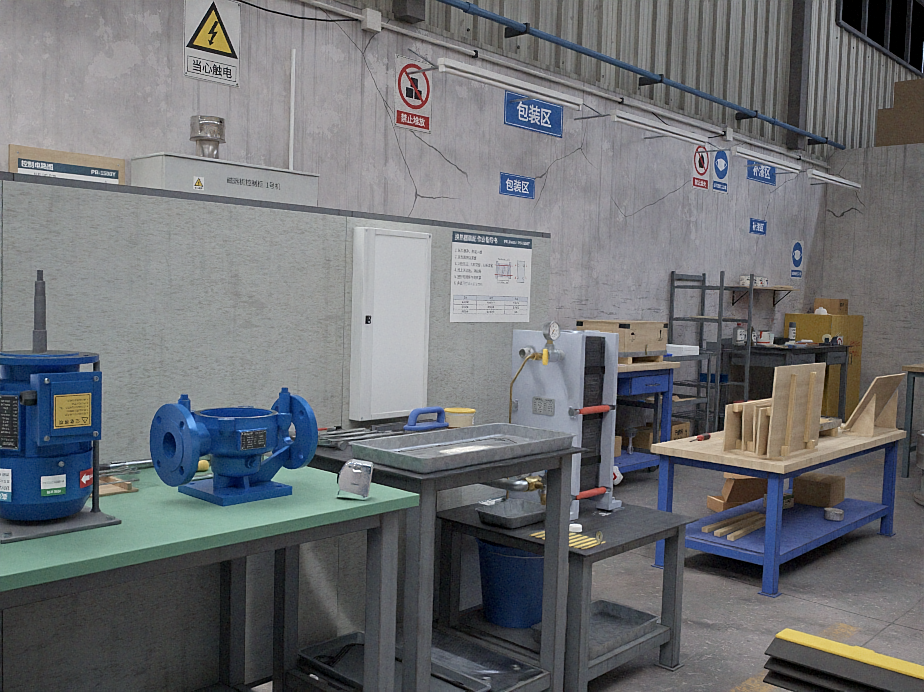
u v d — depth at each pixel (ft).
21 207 6.520
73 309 6.844
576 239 20.874
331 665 8.113
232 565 7.654
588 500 10.508
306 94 15.099
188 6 13.428
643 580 12.875
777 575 12.383
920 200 29.347
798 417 12.882
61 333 6.789
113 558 4.780
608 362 9.884
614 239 22.006
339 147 15.678
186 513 5.680
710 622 11.264
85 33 12.350
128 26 12.787
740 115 26.231
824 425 14.479
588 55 19.967
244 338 7.966
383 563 6.350
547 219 20.041
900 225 29.785
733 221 26.446
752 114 25.779
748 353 24.342
